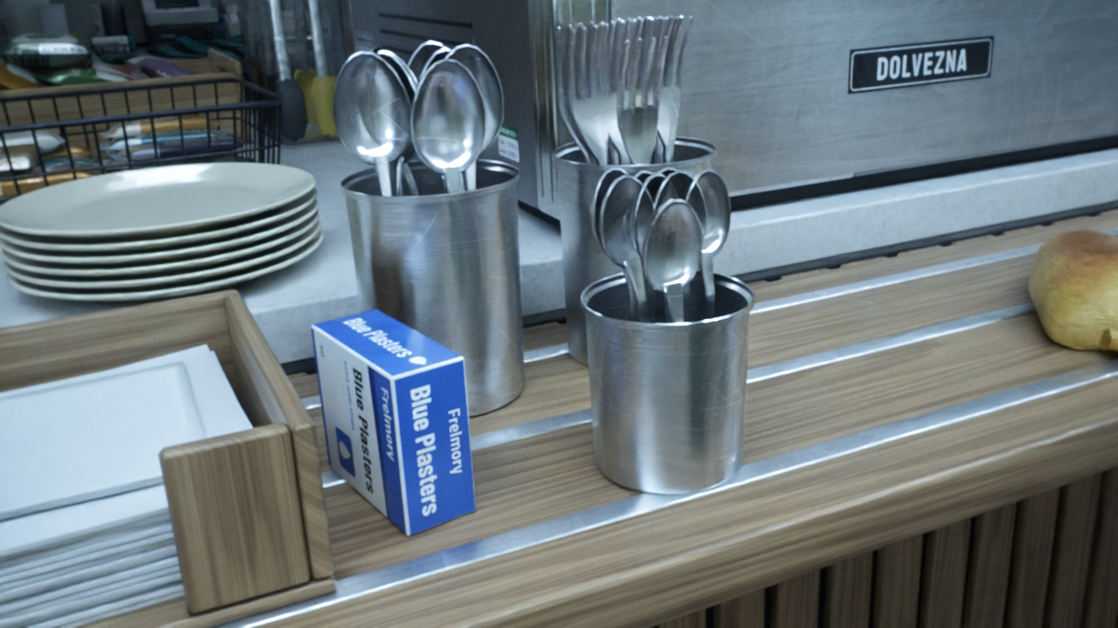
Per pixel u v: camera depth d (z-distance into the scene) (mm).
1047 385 558
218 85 1164
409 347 447
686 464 458
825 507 451
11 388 499
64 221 656
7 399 471
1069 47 881
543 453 510
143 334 519
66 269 598
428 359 433
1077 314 600
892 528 468
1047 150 929
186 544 370
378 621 385
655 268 433
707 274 468
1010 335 633
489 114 557
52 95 1024
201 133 972
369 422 446
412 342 453
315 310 633
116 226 637
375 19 1065
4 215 638
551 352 635
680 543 427
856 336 642
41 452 418
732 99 748
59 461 410
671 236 432
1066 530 1006
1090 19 882
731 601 834
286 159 1090
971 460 485
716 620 840
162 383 480
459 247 518
